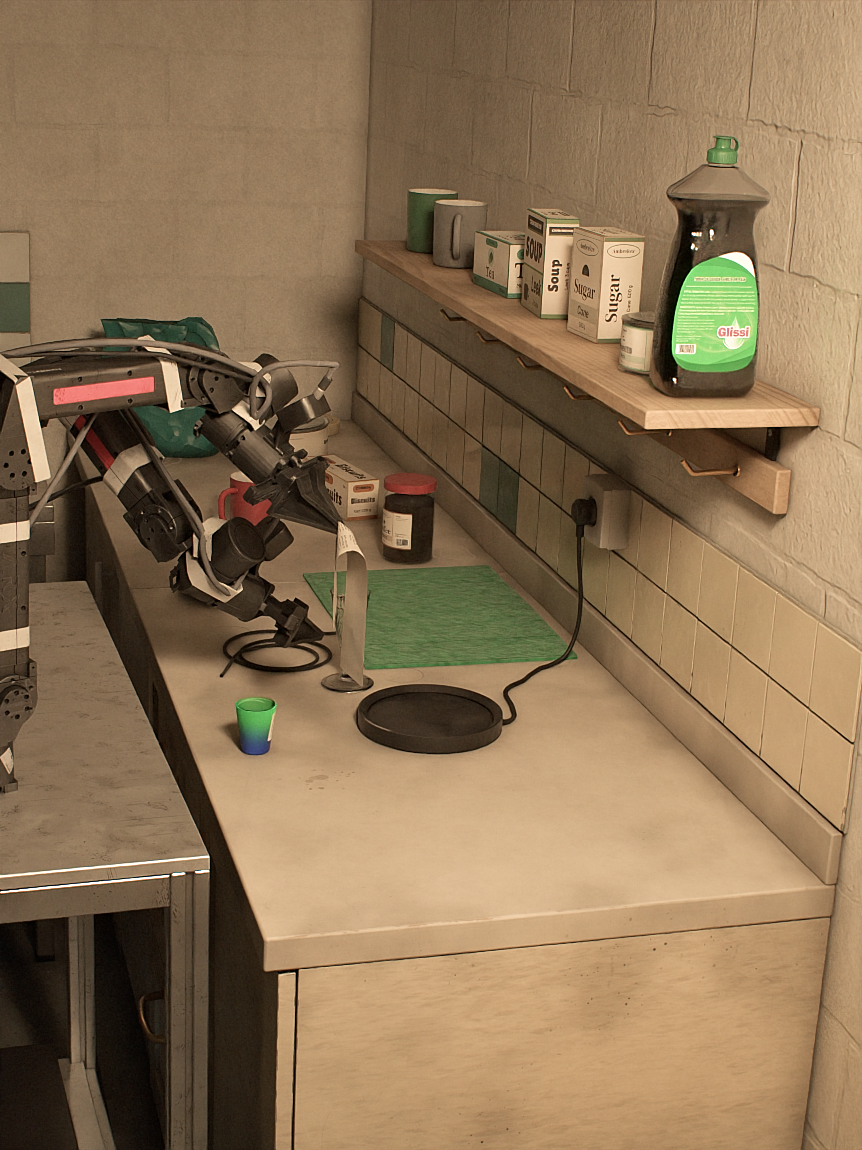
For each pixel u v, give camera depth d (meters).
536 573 2.814
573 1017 1.911
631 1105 1.965
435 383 3.342
